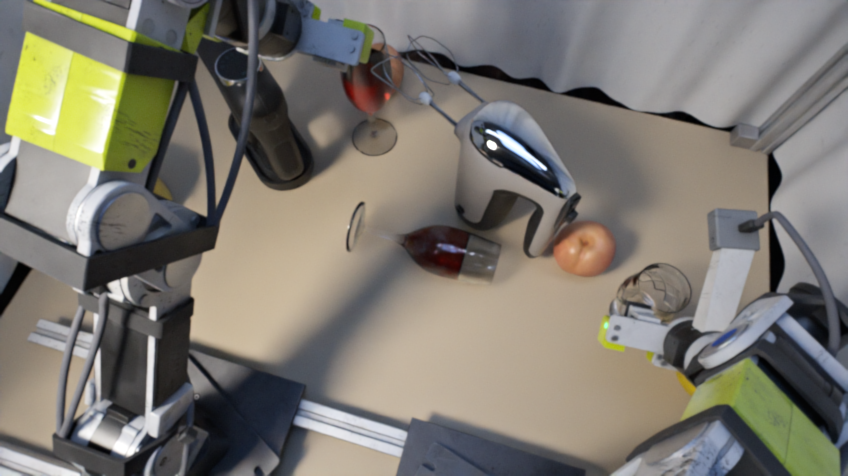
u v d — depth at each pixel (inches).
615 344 19.52
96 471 15.60
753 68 26.94
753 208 28.79
